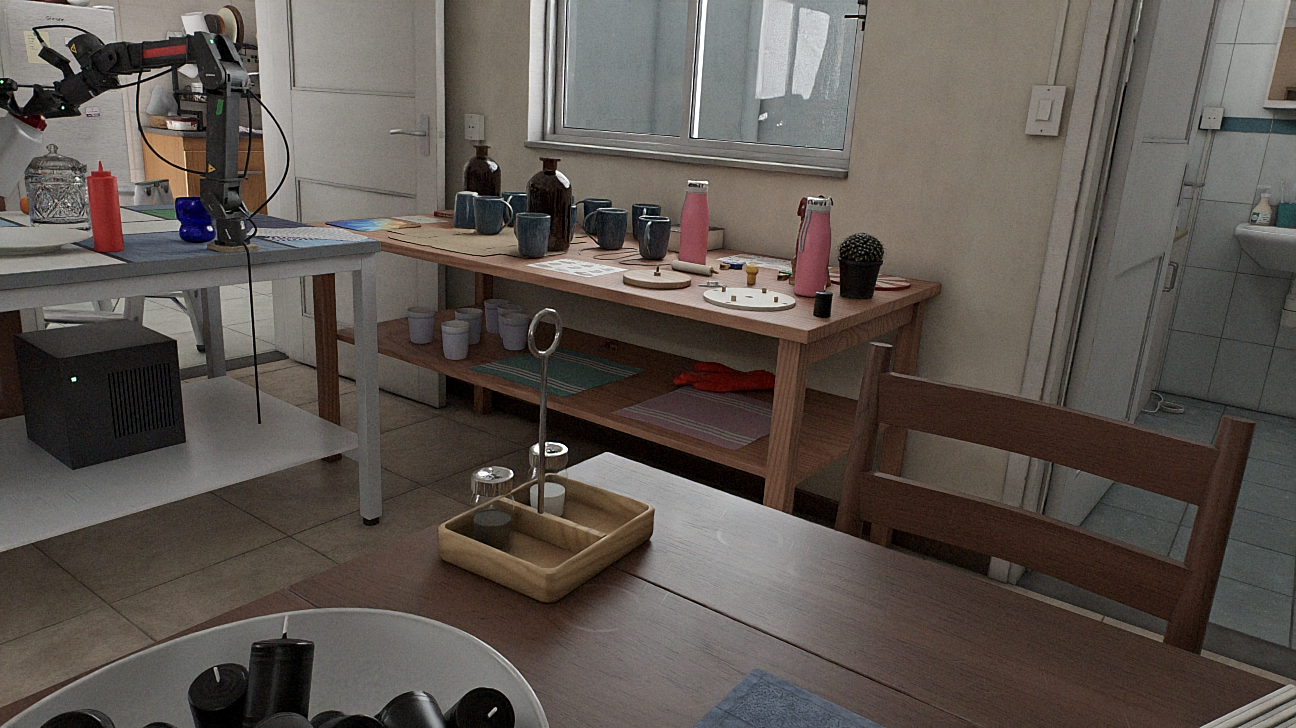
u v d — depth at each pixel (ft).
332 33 10.925
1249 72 12.389
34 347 7.048
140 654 1.785
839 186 7.954
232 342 13.448
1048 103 6.748
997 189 7.151
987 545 3.272
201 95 17.243
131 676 1.768
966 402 3.263
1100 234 7.276
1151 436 2.900
